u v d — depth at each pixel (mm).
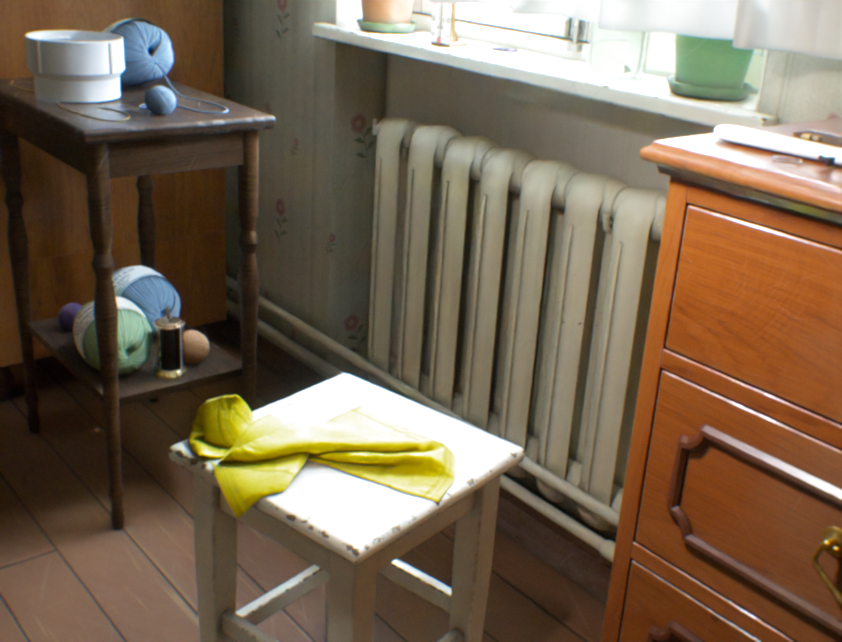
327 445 1175
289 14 2101
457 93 1930
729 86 1348
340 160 2087
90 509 1814
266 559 1706
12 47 1920
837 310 684
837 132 822
